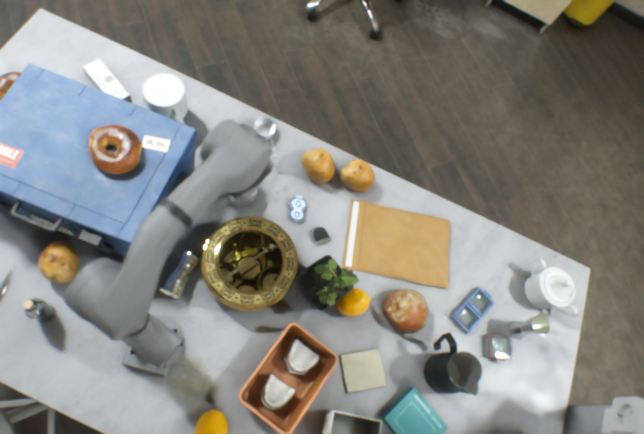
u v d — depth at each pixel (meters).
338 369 0.980
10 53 1.088
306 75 2.301
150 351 0.788
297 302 1.013
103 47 1.147
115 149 0.882
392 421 0.938
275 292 0.943
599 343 2.093
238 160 0.543
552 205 2.323
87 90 0.917
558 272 1.100
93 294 0.479
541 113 2.539
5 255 0.923
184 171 0.981
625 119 2.675
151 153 0.894
